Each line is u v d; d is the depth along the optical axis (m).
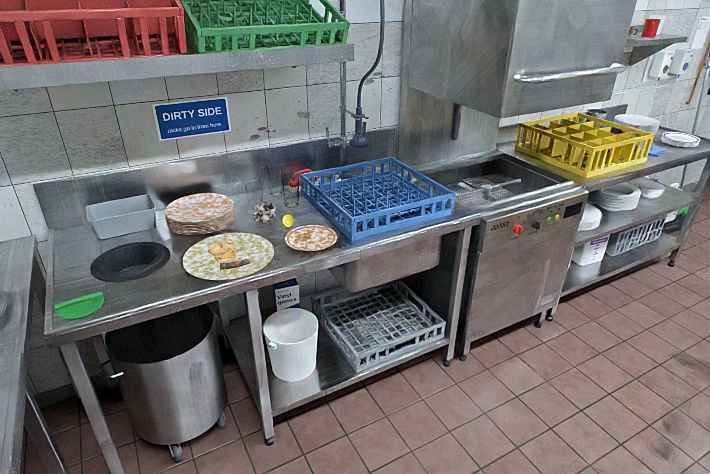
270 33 1.599
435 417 2.164
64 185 1.811
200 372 1.824
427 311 2.520
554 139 2.524
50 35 1.189
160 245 1.764
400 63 2.322
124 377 1.740
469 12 1.813
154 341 2.089
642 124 3.047
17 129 1.678
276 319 2.139
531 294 2.454
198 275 1.576
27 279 1.573
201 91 1.925
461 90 1.954
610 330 2.701
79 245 1.768
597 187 2.356
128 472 1.913
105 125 1.809
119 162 1.891
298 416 2.161
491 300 2.297
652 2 3.032
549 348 2.567
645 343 2.610
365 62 2.228
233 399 2.242
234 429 2.096
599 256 2.940
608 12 1.832
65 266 1.643
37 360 2.081
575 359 2.497
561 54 1.806
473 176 2.778
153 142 1.921
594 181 2.325
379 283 2.027
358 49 2.182
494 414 2.181
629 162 2.527
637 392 2.304
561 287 2.655
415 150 2.478
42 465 1.936
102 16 1.212
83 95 1.731
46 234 1.875
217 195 2.009
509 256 2.211
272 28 1.446
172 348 2.153
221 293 1.545
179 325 2.102
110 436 1.603
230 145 2.083
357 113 2.031
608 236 2.881
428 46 2.074
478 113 2.581
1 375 1.203
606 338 2.642
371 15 2.140
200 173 2.050
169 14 1.282
